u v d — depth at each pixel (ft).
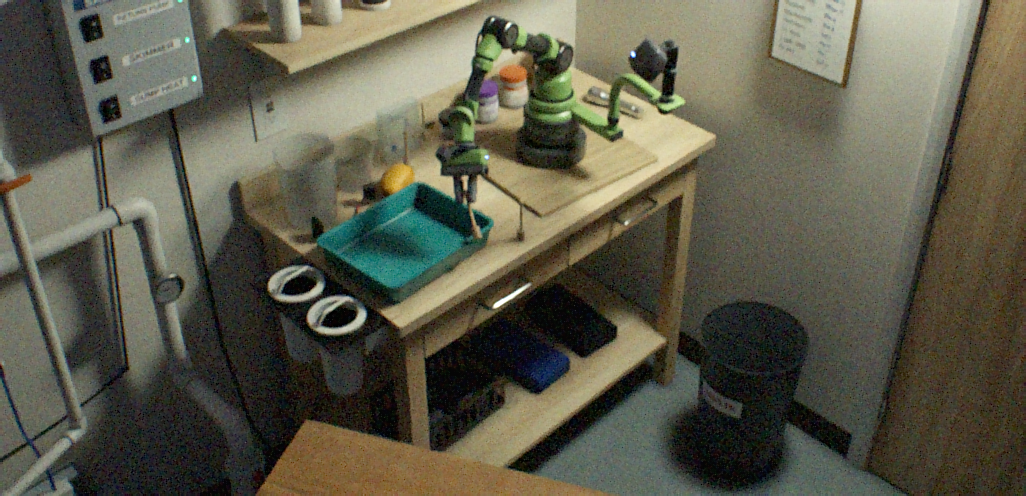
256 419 9.283
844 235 9.191
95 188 7.232
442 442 9.165
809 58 8.557
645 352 10.379
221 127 7.818
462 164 7.607
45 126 6.788
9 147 6.661
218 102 7.713
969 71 7.805
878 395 9.575
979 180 8.100
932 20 7.850
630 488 9.799
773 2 8.761
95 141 7.096
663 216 10.667
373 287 7.429
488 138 9.151
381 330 7.257
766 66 9.064
